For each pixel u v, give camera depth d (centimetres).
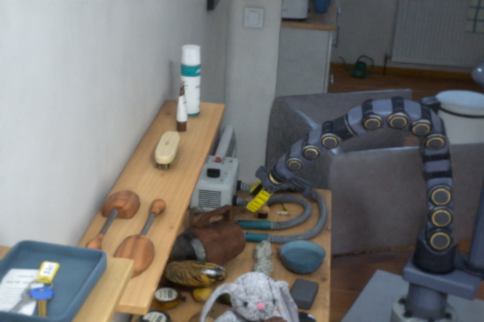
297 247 215.5
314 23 410.0
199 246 199.3
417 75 629.4
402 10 601.3
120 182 166.8
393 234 310.2
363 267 355.2
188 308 192.4
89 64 140.0
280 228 230.6
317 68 417.8
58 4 120.5
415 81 617.1
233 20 345.7
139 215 153.5
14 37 104.2
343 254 309.8
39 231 121.3
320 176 298.0
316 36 410.8
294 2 408.3
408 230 311.6
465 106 384.6
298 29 410.5
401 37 609.9
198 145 187.4
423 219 311.4
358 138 349.5
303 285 198.5
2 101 102.1
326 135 174.5
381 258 363.3
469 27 600.0
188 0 238.5
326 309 194.7
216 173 238.7
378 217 304.3
